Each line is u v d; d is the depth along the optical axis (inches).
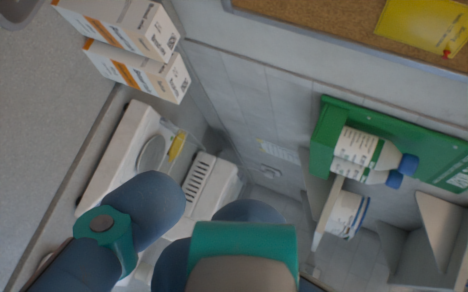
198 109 51.32
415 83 26.15
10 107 24.37
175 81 27.94
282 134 47.40
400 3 19.35
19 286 31.16
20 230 29.02
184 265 3.45
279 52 29.98
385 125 31.94
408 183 44.54
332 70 29.13
